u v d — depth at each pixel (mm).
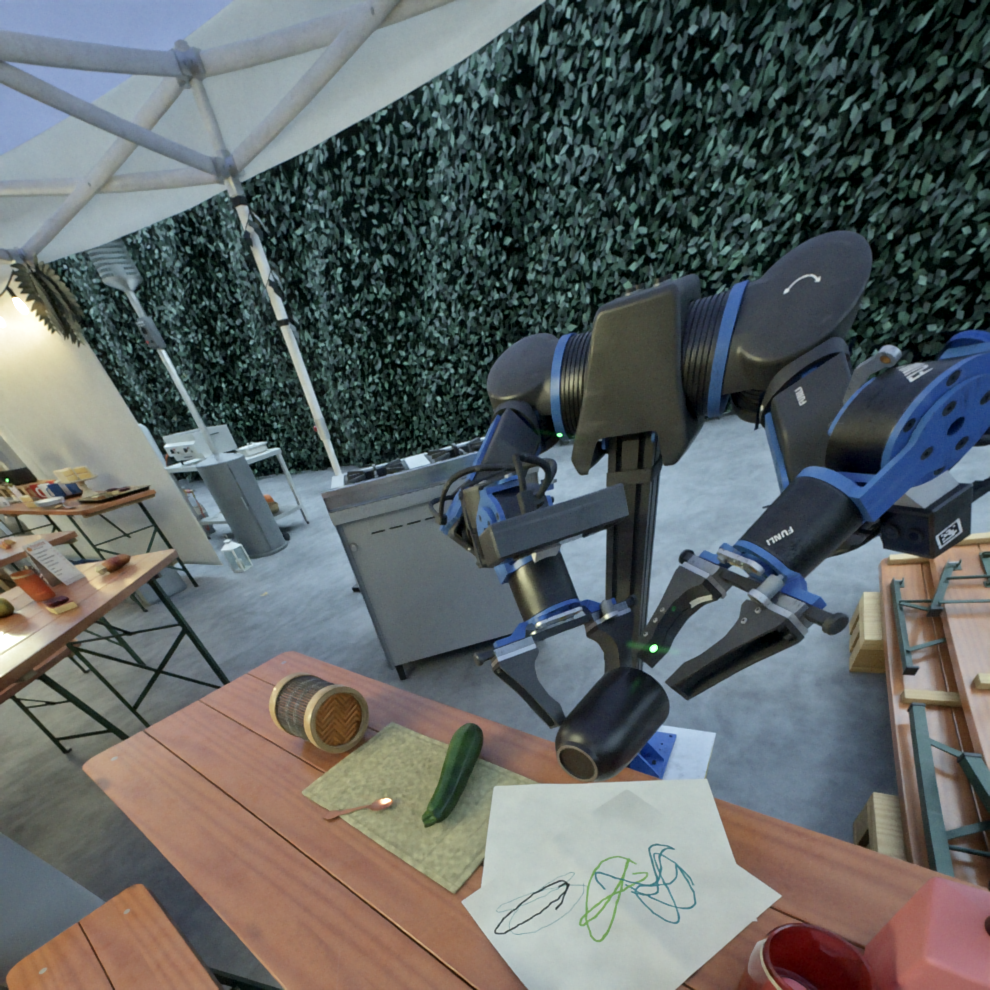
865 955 427
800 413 487
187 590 4360
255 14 2068
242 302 6945
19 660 1403
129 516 4545
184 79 2220
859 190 4269
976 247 4175
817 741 1639
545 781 667
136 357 8075
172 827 740
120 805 807
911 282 4454
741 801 1509
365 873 603
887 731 1618
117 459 4076
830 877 492
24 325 3587
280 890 608
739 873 510
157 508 4282
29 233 3086
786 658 2012
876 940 414
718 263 4711
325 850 645
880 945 400
